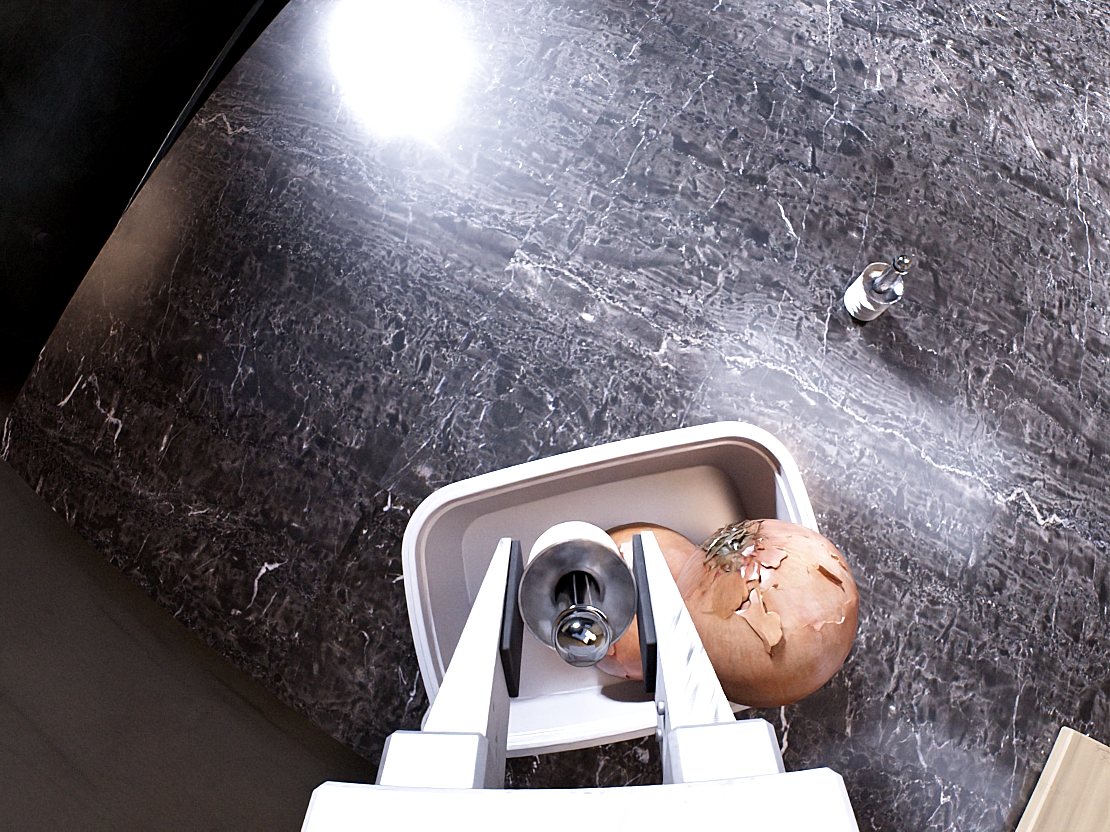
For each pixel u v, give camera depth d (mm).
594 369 348
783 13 398
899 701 292
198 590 337
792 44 390
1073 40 378
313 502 344
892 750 286
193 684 507
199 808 357
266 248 385
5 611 409
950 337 334
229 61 1504
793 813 60
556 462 274
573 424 342
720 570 213
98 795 307
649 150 378
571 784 298
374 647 323
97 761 334
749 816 60
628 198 371
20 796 269
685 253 360
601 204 371
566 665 312
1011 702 284
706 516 324
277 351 367
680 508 326
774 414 334
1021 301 335
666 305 353
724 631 200
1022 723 280
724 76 387
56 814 273
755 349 343
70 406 373
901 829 274
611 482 332
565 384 347
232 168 404
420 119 398
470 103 397
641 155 377
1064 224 344
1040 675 285
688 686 97
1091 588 292
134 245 398
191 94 719
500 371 352
